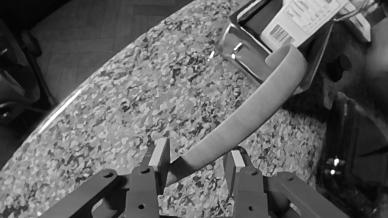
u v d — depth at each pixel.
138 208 0.061
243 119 0.104
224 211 0.245
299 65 0.099
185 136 0.265
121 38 1.307
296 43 0.264
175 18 0.324
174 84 0.285
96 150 0.232
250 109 0.101
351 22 0.471
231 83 0.308
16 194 0.183
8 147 0.898
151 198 0.066
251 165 0.104
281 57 0.135
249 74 0.255
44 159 0.209
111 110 0.252
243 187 0.079
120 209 0.088
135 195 0.067
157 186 0.097
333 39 0.443
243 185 0.081
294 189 0.075
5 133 0.914
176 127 0.266
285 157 0.292
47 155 0.212
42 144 0.214
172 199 0.236
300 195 0.071
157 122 0.262
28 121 0.983
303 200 0.067
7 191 0.180
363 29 0.534
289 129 0.310
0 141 0.889
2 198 0.174
